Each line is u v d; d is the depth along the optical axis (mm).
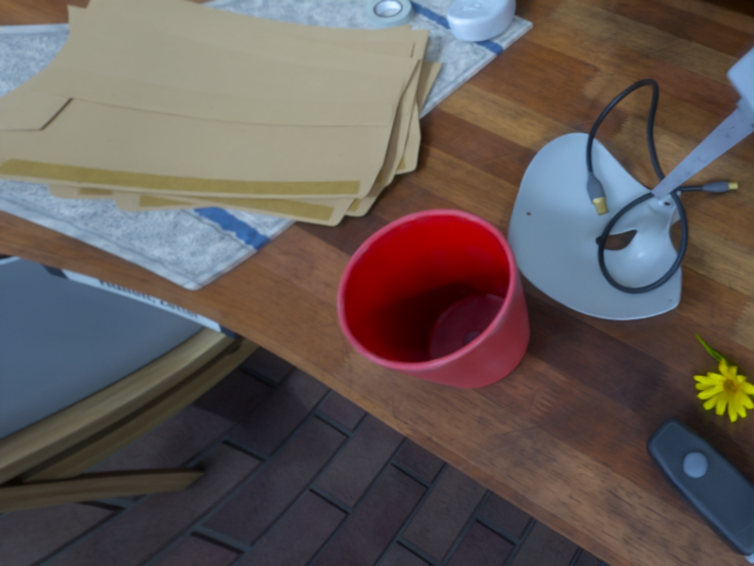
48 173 426
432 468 1143
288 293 406
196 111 459
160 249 418
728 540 298
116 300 913
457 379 321
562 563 1059
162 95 463
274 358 1257
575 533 329
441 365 282
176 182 429
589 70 525
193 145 446
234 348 1058
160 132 449
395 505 1106
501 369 352
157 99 461
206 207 437
